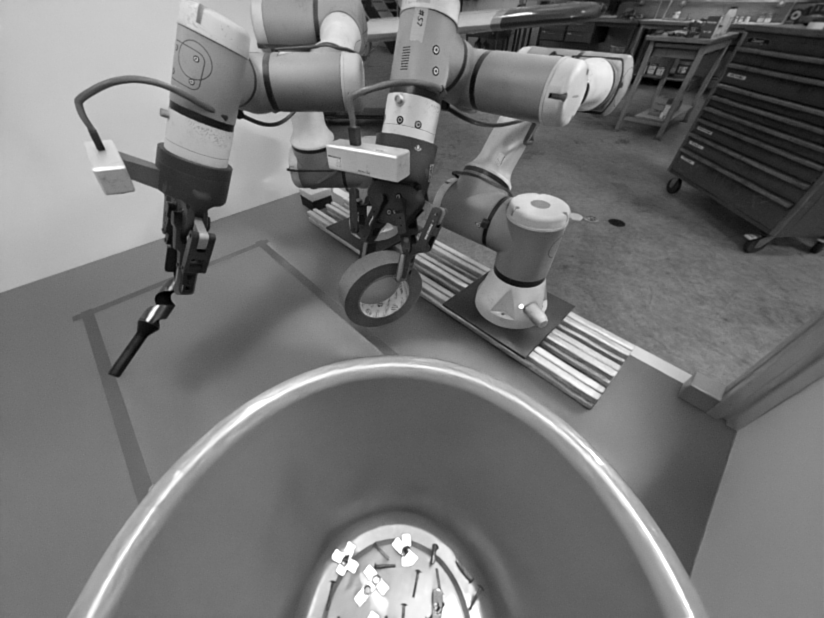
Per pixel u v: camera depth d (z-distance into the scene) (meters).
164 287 0.421
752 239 2.055
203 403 0.516
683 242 2.236
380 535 0.389
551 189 2.847
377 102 5.172
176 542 0.182
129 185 0.319
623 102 5.189
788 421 0.388
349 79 0.390
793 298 1.822
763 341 1.594
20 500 0.417
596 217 2.487
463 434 0.263
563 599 0.222
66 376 0.552
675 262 2.067
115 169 0.306
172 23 0.682
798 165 1.854
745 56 2.122
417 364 0.239
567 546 0.214
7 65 0.570
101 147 0.330
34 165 0.650
